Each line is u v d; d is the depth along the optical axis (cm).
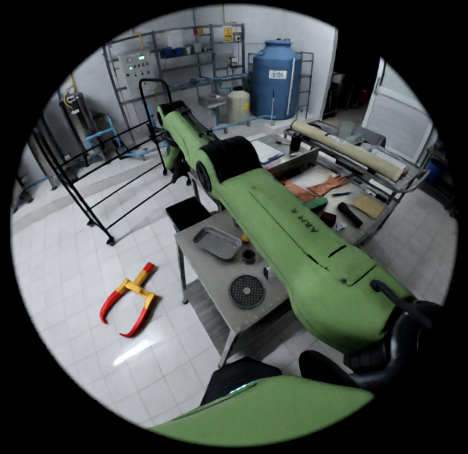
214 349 134.0
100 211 235.7
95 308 154.3
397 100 248.1
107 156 302.6
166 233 207.8
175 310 153.6
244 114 342.1
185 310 153.5
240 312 77.2
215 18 271.1
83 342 135.1
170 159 58.8
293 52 296.6
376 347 13.9
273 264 22.7
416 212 215.9
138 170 279.4
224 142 29.4
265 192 23.6
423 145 246.2
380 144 170.2
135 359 129.2
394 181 114.3
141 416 103.8
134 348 134.2
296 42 334.4
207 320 127.3
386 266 171.0
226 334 121.1
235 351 114.3
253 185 24.5
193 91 339.8
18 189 213.2
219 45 308.3
